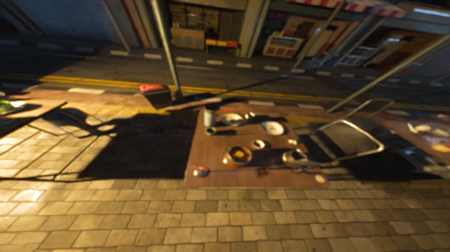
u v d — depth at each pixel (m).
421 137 0.998
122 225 0.856
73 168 1.122
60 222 0.837
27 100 0.860
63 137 1.371
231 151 0.608
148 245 0.796
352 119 1.569
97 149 1.298
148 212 0.928
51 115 1.109
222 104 2.287
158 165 1.228
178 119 1.817
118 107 1.900
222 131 0.814
